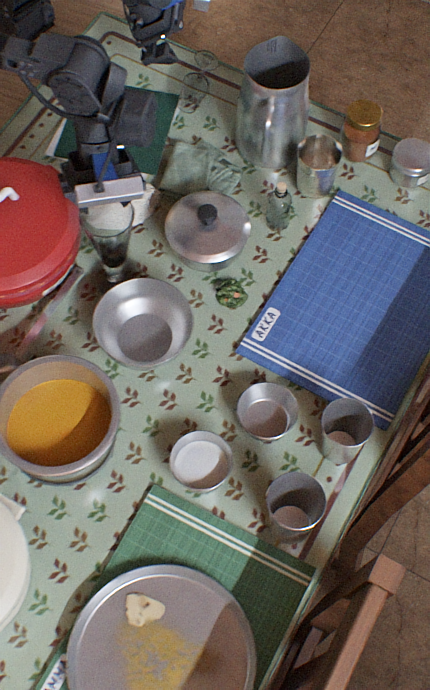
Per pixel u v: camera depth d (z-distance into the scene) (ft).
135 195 4.262
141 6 5.145
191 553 4.416
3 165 4.994
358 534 5.426
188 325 4.874
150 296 4.987
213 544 4.436
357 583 3.967
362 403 4.428
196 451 4.584
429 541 6.996
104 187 4.176
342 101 8.918
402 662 6.602
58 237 4.792
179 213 4.993
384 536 7.011
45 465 4.448
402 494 4.639
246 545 4.435
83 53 4.125
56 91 4.171
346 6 9.483
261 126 5.144
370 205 5.327
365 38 9.287
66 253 4.787
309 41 9.263
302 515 4.509
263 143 5.006
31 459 4.461
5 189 4.753
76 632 4.204
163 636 4.232
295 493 4.405
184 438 4.546
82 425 4.541
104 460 4.533
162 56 5.254
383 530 7.032
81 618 4.221
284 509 4.522
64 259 4.783
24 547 4.062
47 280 4.797
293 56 5.131
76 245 4.900
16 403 4.589
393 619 6.736
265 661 4.197
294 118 5.121
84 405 4.589
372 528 5.228
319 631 4.842
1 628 4.036
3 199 4.852
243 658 4.200
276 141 5.225
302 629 5.024
